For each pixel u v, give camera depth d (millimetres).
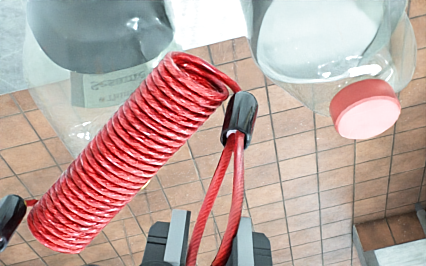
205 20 642
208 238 2963
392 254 2993
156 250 207
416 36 2093
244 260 199
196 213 2762
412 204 3043
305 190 2765
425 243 2997
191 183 2565
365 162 2666
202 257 3109
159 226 221
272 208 2841
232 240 211
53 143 2212
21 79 664
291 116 2323
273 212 2872
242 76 2103
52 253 2824
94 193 305
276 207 2840
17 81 665
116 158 296
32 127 2126
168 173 2480
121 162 296
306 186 2739
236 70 2074
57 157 2279
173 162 2427
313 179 2703
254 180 2629
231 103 288
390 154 2649
